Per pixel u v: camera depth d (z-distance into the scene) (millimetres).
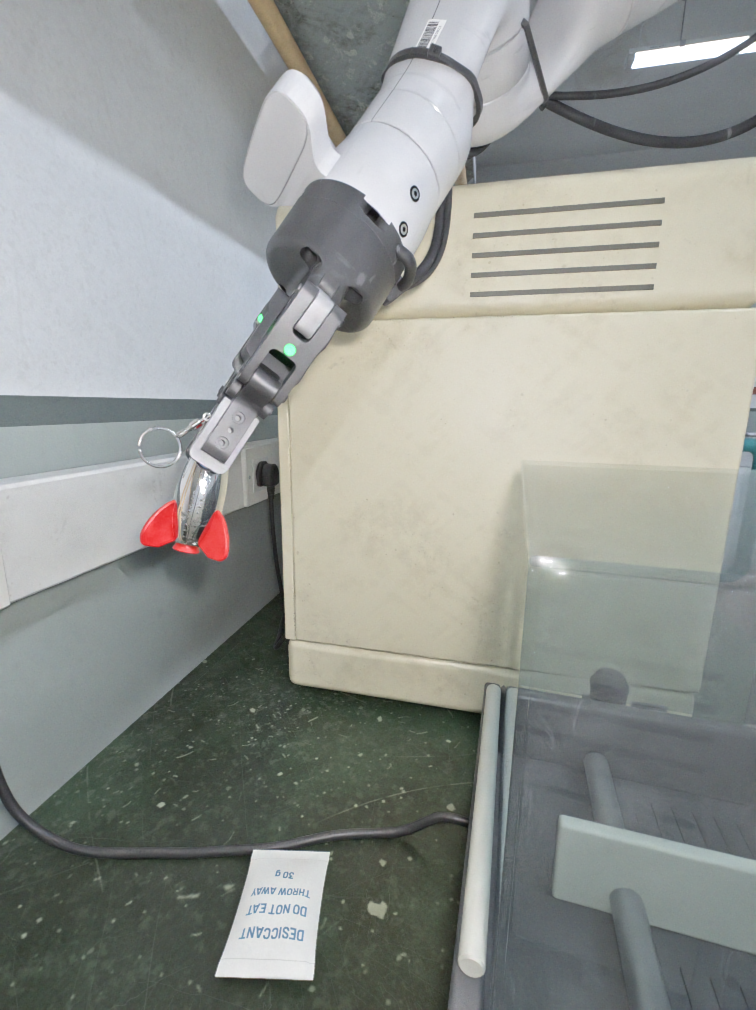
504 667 450
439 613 453
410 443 426
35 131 379
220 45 612
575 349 378
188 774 406
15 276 370
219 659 589
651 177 344
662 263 352
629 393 375
